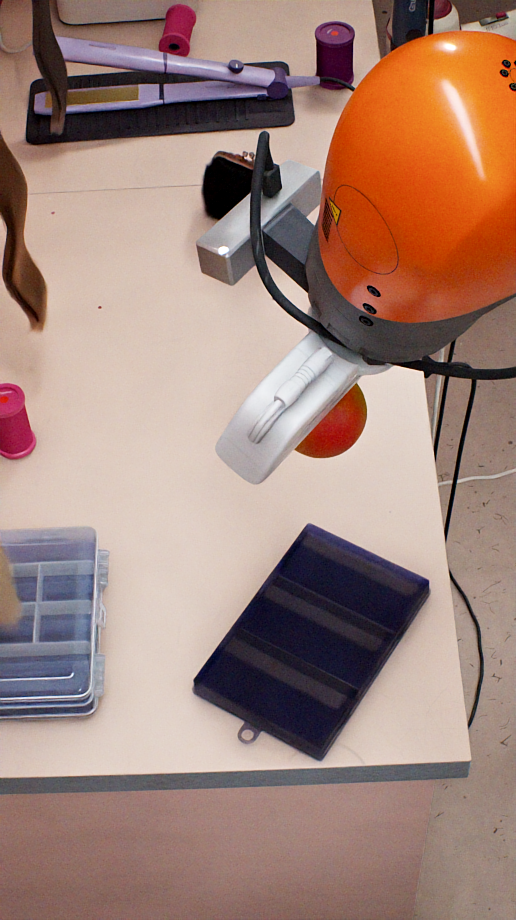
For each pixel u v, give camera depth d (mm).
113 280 1390
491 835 1911
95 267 1403
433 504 1206
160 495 1224
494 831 1915
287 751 1068
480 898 1856
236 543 1189
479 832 1915
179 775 1064
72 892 1270
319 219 721
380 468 1232
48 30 1319
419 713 1083
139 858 1206
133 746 1075
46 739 1082
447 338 745
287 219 809
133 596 1160
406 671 1107
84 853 1195
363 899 1300
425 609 1141
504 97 606
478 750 1992
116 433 1269
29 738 1083
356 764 1059
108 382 1307
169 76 1589
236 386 1298
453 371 792
